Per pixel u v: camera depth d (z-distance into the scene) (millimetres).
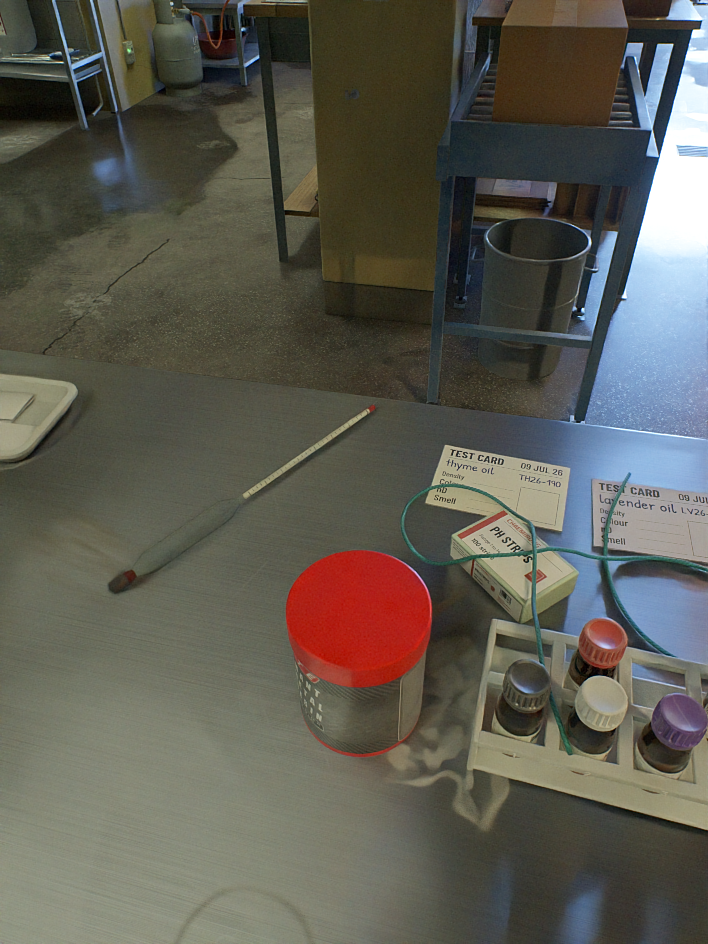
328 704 360
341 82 1950
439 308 1808
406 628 345
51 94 4531
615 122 1576
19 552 517
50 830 369
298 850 359
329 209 2203
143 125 4254
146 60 4674
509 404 2047
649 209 3104
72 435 621
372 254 2267
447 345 2297
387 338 2338
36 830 369
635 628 452
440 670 435
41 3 4176
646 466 572
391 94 1939
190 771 391
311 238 2956
